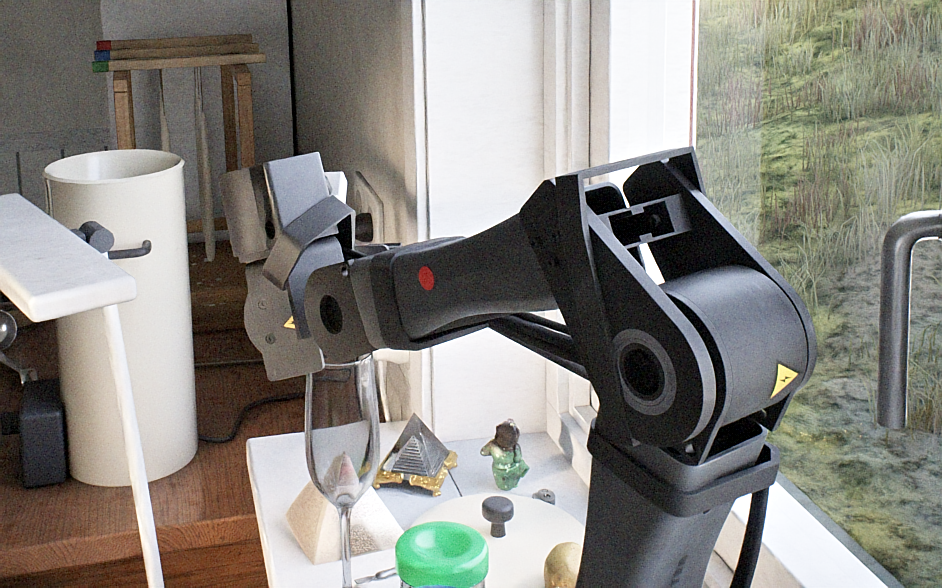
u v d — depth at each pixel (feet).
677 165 2.023
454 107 4.098
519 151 4.169
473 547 3.092
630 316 1.796
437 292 2.189
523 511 3.784
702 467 1.825
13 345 5.989
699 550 1.994
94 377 4.516
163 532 4.311
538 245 1.913
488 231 2.074
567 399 4.246
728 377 1.742
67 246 3.399
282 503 3.953
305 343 2.671
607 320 1.829
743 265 1.910
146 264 4.466
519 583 3.437
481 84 4.100
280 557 3.656
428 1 4.014
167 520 4.346
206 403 5.254
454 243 2.159
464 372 4.284
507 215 4.205
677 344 1.736
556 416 4.265
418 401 4.351
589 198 2.112
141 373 4.526
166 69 7.514
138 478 3.778
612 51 3.838
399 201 4.656
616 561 1.949
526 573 3.476
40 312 3.016
